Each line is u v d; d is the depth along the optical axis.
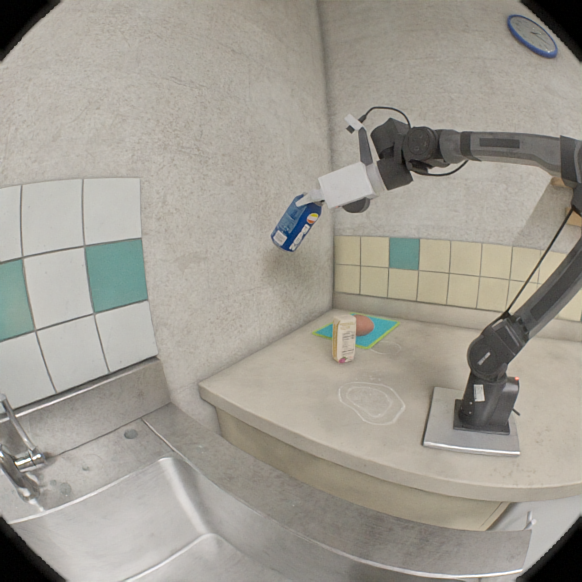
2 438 0.158
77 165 0.274
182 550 0.305
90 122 0.269
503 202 0.587
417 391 0.444
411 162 0.369
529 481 0.174
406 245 0.791
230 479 0.276
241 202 0.563
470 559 0.111
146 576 0.211
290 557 0.227
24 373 0.225
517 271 0.595
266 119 0.587
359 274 0.905
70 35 0.156
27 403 0.222
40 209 0.236
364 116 0.419
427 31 0.527
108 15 0.190
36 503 0.131
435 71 0.580
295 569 0.235
